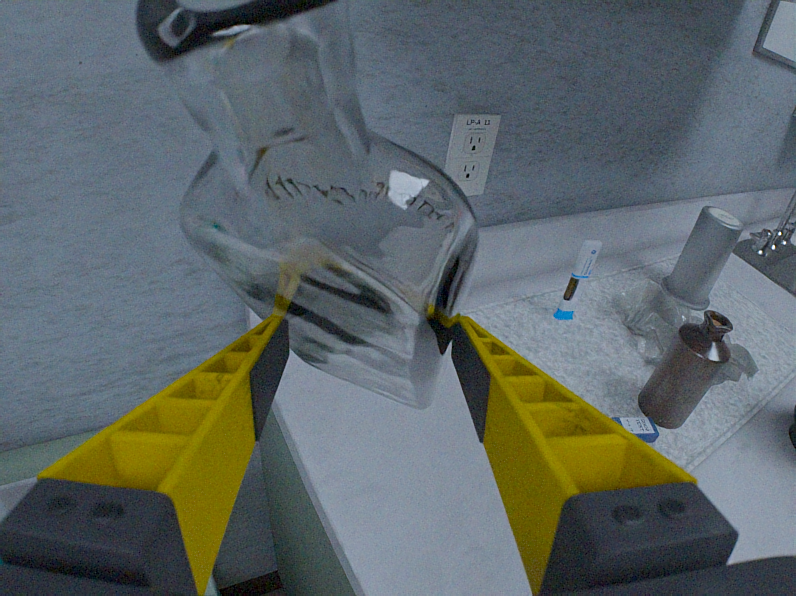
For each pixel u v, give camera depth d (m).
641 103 0.710
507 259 0.736
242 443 0.100
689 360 0.488
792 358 0.692
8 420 0.503
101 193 0.422
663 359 0.532
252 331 0.133
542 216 0.758
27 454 0.515
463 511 0.439
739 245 1.044
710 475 0.493
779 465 0.508
